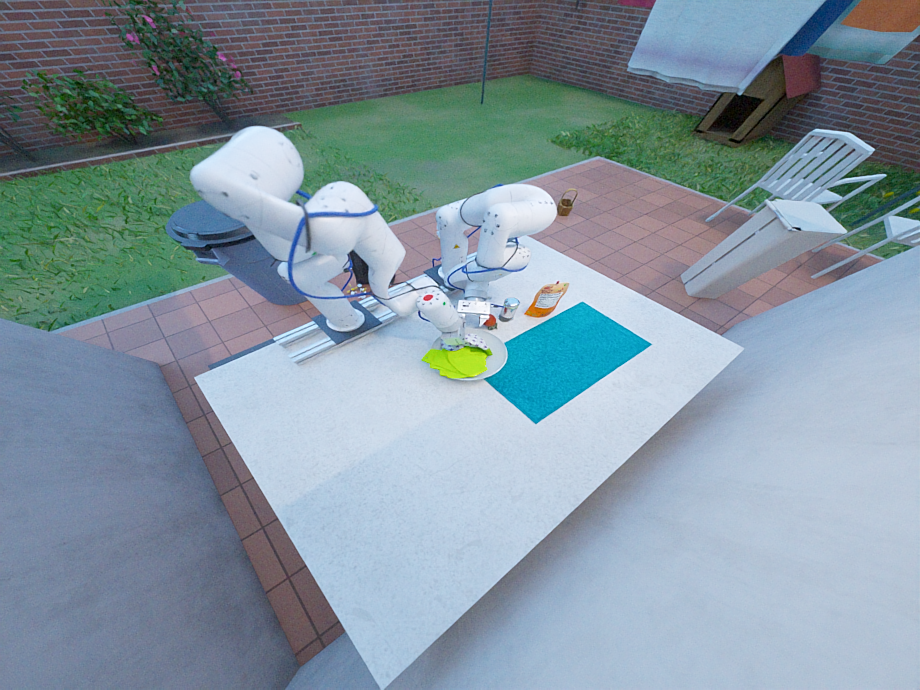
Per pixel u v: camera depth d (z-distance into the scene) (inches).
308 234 13.77
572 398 30.89
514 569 28.96
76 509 32.29
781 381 31.75
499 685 17.58
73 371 45.90
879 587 11.33
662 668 13.22
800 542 14.71
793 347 38.48
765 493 18.91
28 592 24.99
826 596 12.06
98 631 26.52
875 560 12.19
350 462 26.80
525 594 24.22
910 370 21.35
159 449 47.63
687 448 30.55
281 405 29.92
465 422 29.26
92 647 25.50
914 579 10.94
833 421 21.26
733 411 32.01
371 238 16.76
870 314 33.81
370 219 15.88
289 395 30.59
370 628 20.37
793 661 10.86
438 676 21.44
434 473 26.40
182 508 42.77
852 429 19.48
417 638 20.13
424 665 23.58
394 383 31.67
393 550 23.00
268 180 13.15
